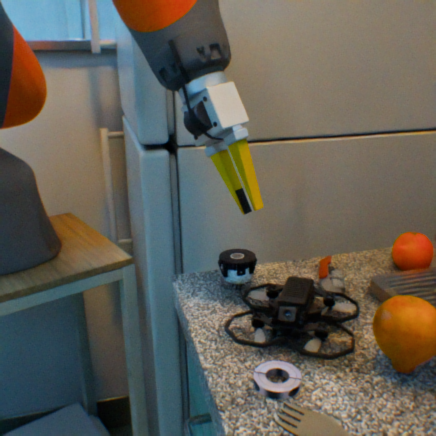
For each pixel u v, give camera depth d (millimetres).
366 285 711
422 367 526
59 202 1411
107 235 1477
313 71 829
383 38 844
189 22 543
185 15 541
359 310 643
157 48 555
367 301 666
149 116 780
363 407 469
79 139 1374
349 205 925
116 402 1650
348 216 932
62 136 1360
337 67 838
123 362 1619
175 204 848
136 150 860
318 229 923
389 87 874
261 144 844
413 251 723
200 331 602
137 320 1096
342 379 510
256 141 852
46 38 3872
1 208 970
